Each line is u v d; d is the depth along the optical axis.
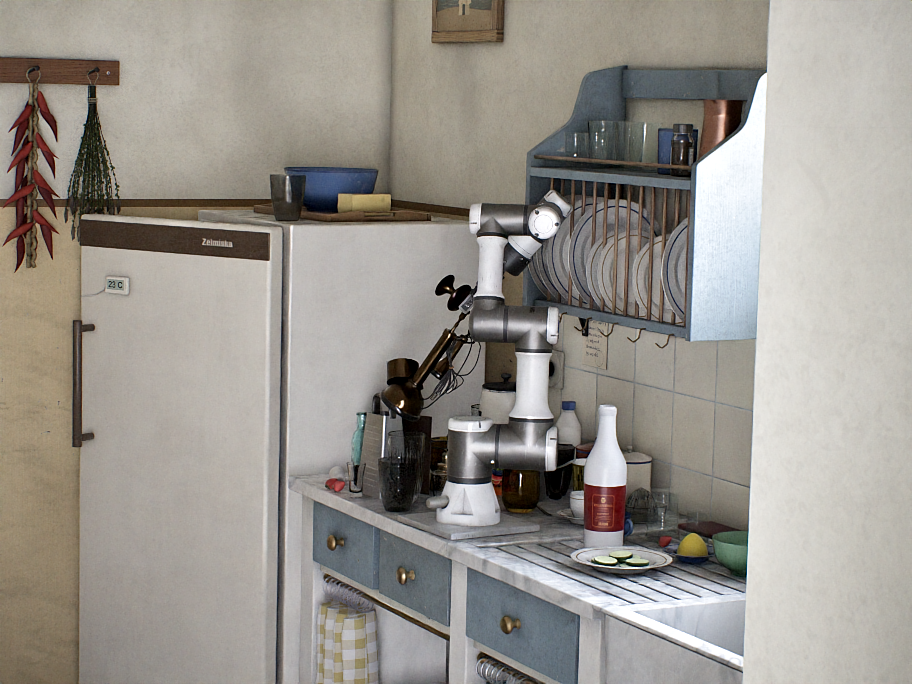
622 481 4.093
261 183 5.531
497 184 5.171
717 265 4.037
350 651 4.640
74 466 5.381
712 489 4.391
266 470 4.838
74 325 5.050
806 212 0.917
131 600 5.099
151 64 5.359
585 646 3.760
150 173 5.389
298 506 4.894
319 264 4.853
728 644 3.769
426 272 4.981
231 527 4.905
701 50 4.393
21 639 5.366
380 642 4.894
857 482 0.892
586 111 4.589
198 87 5.423
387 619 4.896
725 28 4.316
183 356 4.947
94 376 5.110
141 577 5.075
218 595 4.943
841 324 0.898
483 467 4.266
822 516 0.913
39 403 5.321
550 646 3.860
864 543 0.889
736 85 4.250
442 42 5.357
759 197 4.064
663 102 4.522
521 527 4.259
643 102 4.591
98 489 5.132
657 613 3.694
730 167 4.026
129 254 5.017
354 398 4.930
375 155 5.672
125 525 5.091
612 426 4.095
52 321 5.313
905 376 0.862
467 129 5.298
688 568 4.009
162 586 5.039
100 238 5.062
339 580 4.752
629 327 4.652
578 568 3.986
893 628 0.874
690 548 4.056
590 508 4.099
